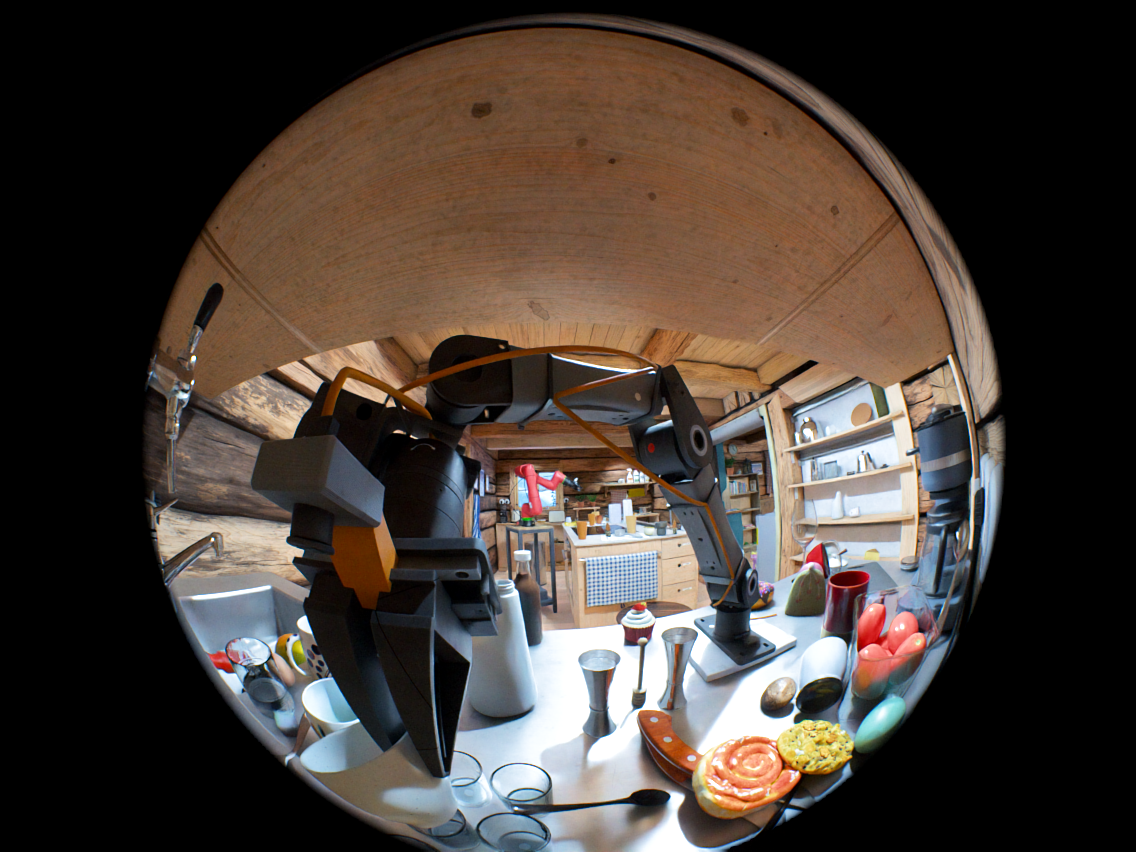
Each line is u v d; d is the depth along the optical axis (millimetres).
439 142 71
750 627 325
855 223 73
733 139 63
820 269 148
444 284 205
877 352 242
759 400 2041
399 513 113
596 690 197
